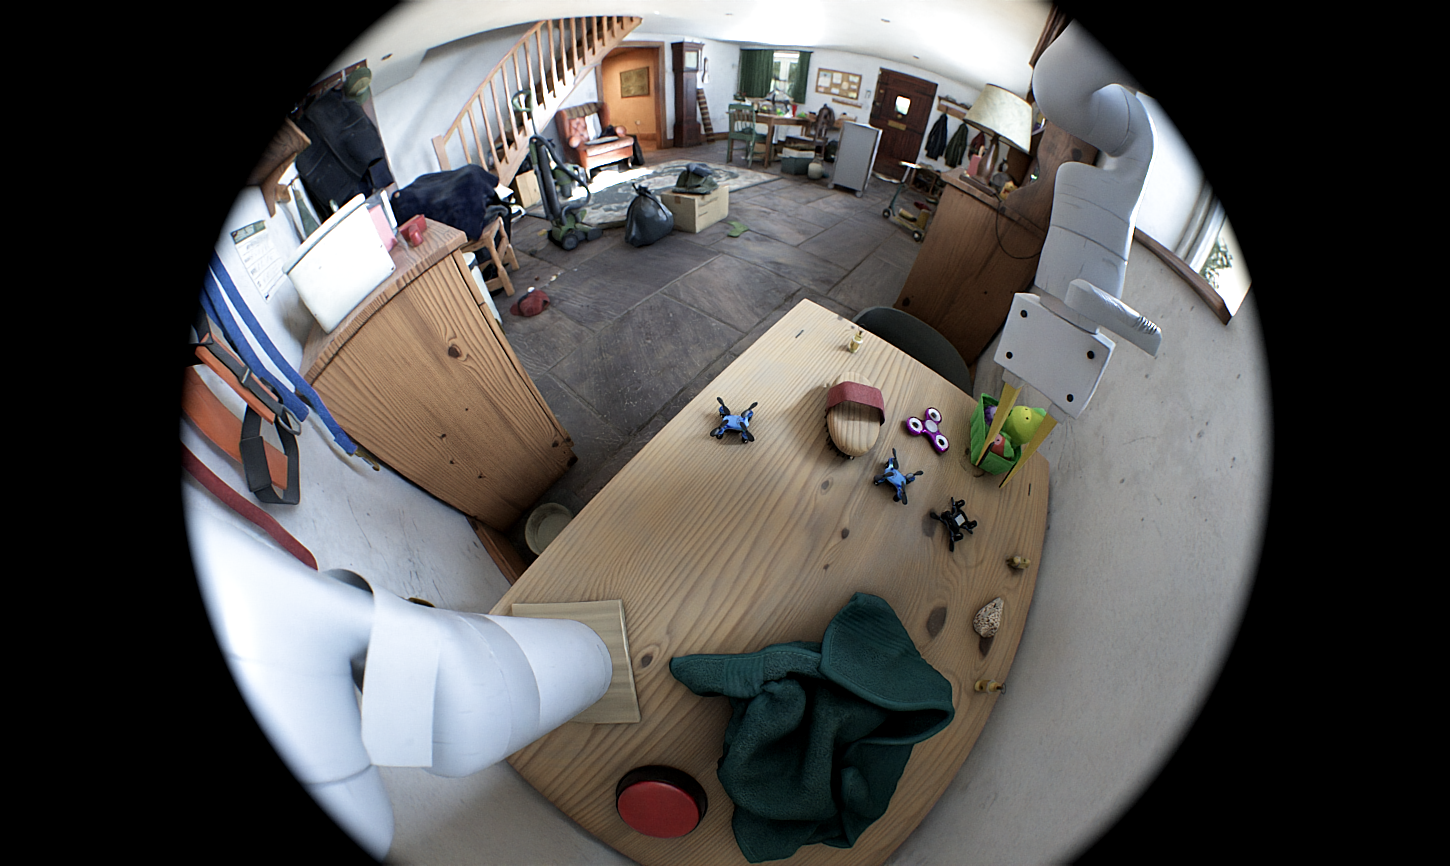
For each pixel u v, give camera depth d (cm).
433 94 94.4
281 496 11.5
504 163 190.9
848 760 18.6
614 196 244.2
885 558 31.5
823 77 295.6
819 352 46.9
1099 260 8.9
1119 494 20.6
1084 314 9.7
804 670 20.4
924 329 115.7
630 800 15.6
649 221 164.1
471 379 55.2
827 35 176.1
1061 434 40.2
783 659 21.2
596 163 270.5
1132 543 15.4
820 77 297.9
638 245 177.4
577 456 105.9
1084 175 6.5
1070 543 27.1
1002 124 41.5
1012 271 79.4
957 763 17.8
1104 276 9.1
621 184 268.3
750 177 283.9
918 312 121.7
